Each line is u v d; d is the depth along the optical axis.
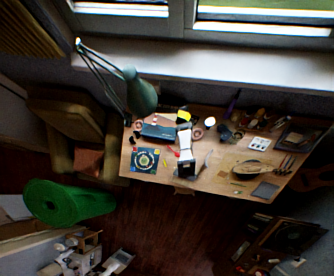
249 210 1.655
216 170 0.903
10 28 0.501
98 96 0.887
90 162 1.278
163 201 1.824
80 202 1.235
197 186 0.979
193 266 2.277
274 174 0.851
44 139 1.343
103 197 1.650
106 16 0.477
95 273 2.309
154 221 2.004
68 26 0.548
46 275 1.711
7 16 0.468
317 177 1.075
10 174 2.120
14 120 1.089
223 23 0.459
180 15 0.437
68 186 1.231
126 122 0.855
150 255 2.354
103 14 0.474
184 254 2.191
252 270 1.421
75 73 0.726
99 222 2.227
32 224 2.522
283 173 0.837
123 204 1.971
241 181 0.904
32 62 0.707
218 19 0.454
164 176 0.992
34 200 1.229
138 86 0.423
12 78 0.874
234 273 1.510
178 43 0.531
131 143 0.918
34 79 0.841
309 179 1.136
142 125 0.819
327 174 1.069
